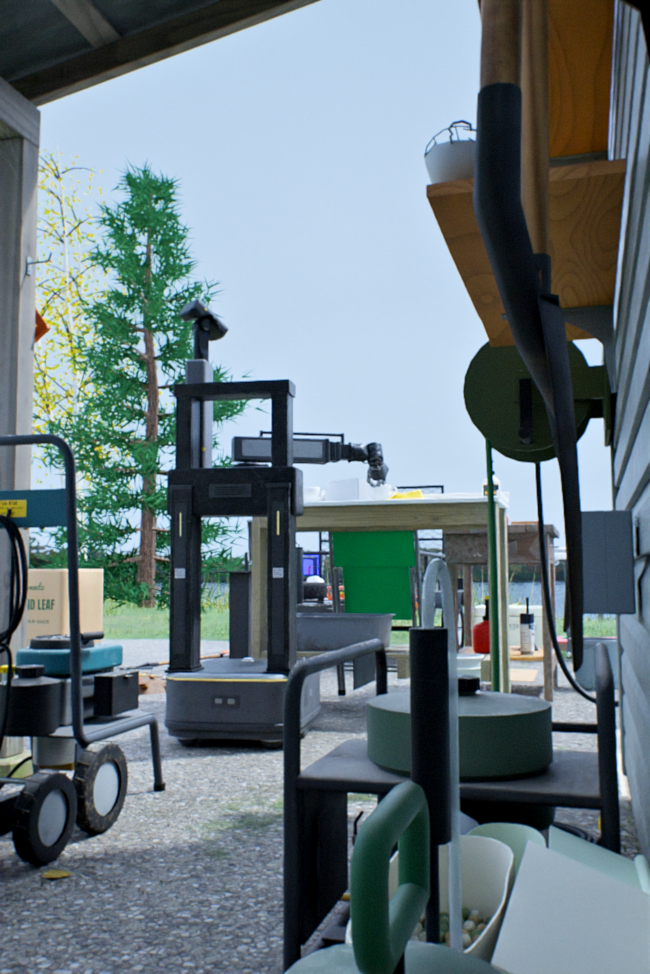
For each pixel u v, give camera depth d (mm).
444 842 543
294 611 3107
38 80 2829
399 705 1270
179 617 3091
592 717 3667
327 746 3060
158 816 2179
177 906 1585
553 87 1580
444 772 547
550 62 1503
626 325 1561
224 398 3216
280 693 2987
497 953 591
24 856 1778
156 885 1690
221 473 3124
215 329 3401
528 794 1130
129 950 1401
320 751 2966
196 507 3129
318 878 1259
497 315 1858
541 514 2609
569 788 1159
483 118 775
